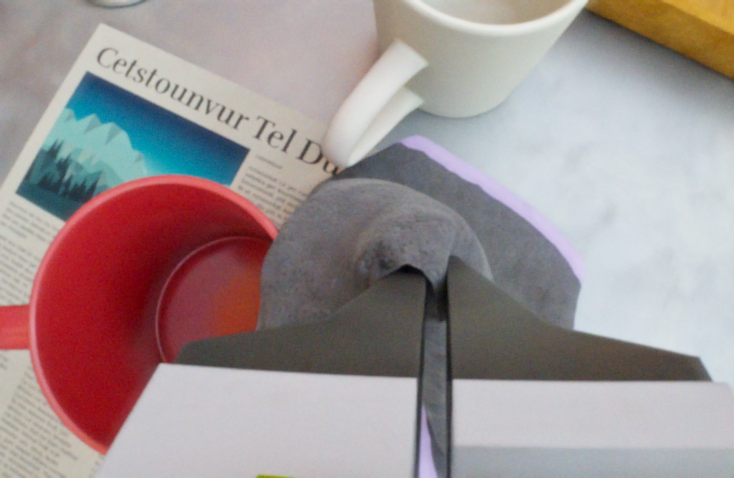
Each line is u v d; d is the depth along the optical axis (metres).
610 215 0.247
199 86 0.262
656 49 0.261
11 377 0.240
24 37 0.270
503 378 0.076
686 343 0.237
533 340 0.085
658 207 0.247
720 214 0.246
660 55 0.260
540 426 0.065
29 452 0.234
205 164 0.255
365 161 0.247
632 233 0.246
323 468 0.062
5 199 0.255
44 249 0.250
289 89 0.261
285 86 0.261
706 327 0.238
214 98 0.261
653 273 0.242
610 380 0.074
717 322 0.238
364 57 0.263
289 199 0.251
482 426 0.066
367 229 0.132
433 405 0.195
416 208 0.131
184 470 0.062
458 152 0.254
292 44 0.265
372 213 0.139
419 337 0.088
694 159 0.251
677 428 0.062
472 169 0.250
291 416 0.069
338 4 0.268
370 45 0.264
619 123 0.255
